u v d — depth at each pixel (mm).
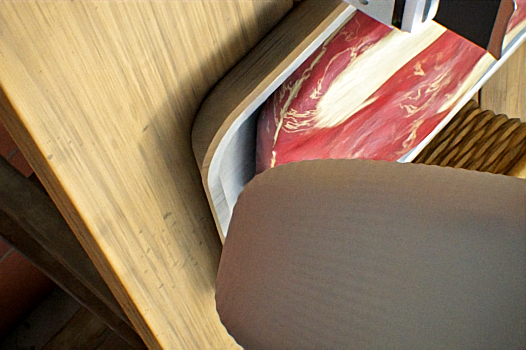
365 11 428
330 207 107
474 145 903
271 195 111
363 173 109
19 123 532
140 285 692
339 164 111
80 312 2033
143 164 618
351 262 106
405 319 104
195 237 710
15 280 2125
